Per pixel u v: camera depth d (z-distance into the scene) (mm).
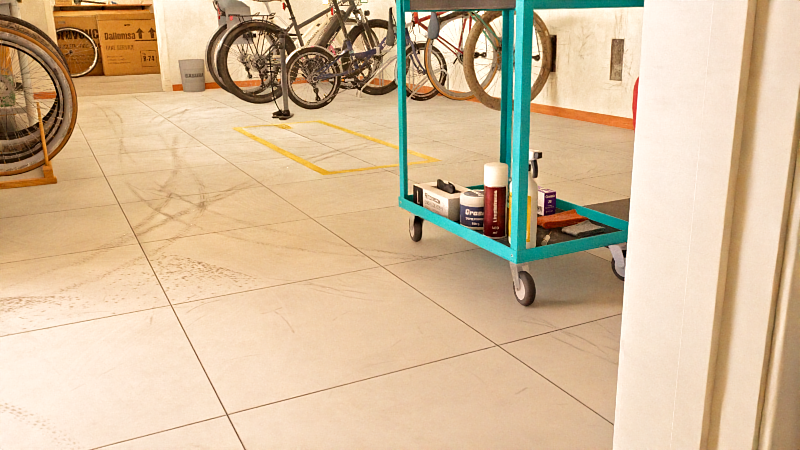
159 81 8768
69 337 1696
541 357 1553
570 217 2079
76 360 1580
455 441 1253
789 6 510
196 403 1394
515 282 1827
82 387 1463
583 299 1862
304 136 4505
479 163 3585
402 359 1556
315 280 2034
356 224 2573
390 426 1303
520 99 1666
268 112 5683
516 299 1843
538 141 4168
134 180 3353
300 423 1318
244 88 7680
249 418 1338
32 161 3360
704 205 588
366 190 3074
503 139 2443
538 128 4638
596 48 4720
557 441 1248
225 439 1272
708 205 585
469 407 1361
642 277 677
